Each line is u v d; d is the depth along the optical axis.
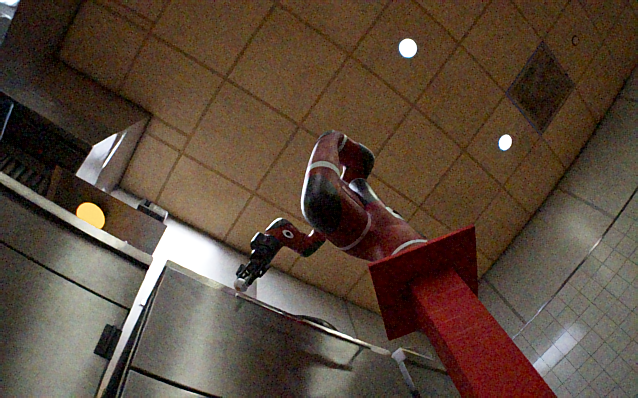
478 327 0.528
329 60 2.183
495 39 2.285
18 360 0.343
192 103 2.141
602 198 2.488
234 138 2.297
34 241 0.521
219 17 1.936
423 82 2.353
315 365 0.705
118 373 0.552
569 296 2.387
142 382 0.420
